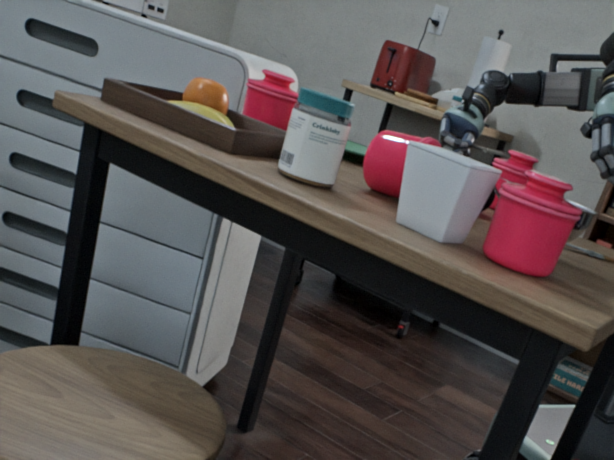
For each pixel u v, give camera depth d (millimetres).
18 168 1550
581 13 2672
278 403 2009
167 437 833
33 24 1458
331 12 3206
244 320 2515
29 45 1460
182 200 1509
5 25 1455
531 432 1699
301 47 3317
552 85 1497
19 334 1701
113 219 1550
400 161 997
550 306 711
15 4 1438
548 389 2683
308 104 892
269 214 912
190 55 1410
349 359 2483
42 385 855
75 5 1418
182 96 1190
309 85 3330
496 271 790
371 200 979
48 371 888
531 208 788
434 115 2597
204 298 1617
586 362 2864
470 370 2769
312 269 3399
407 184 856
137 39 1418
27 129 1519
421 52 2753
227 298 1787
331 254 874
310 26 3273
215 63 1407
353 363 2460
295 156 912
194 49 1405
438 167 822
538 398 769
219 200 951
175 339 1618
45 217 1577
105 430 810
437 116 2592
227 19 3454
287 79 1200
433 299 814
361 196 984
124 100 1037
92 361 945
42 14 1435
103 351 977
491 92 1475
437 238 844
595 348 2836
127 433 817
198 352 1720
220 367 1977
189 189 975
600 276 987
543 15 2743
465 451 2097
